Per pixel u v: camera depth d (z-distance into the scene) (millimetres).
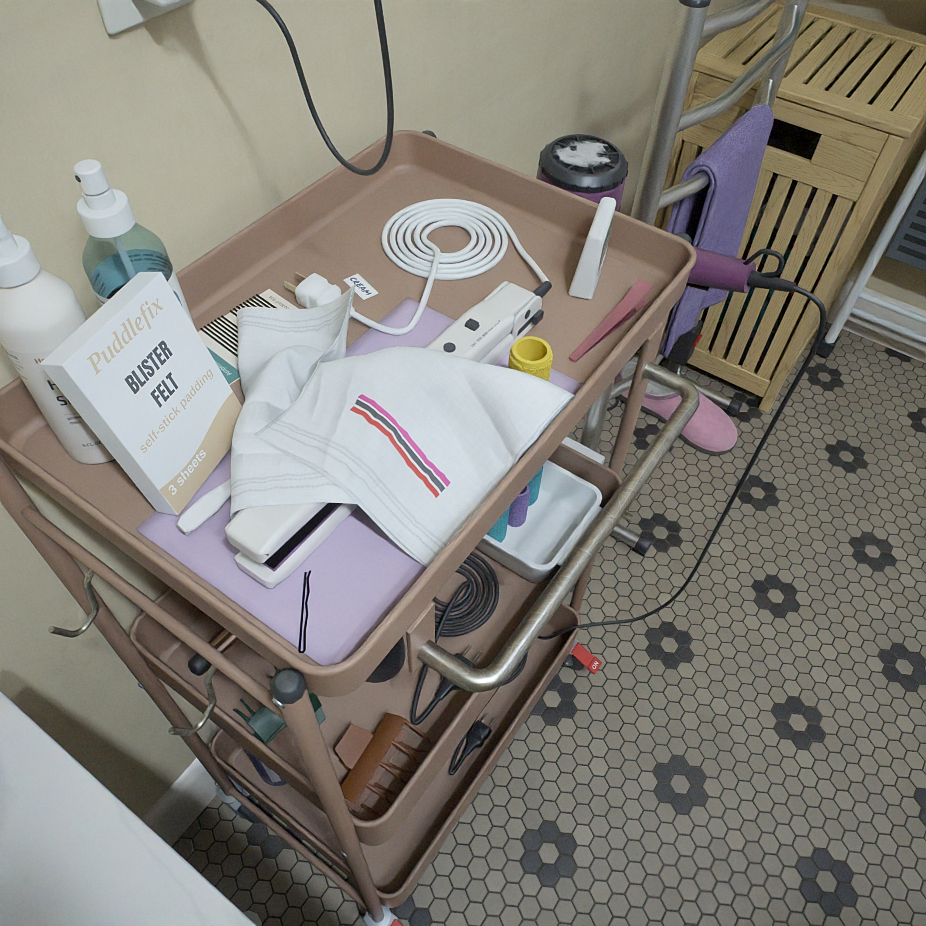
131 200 544
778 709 1216
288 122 633
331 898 1036
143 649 710
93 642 740
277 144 634
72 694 751
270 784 1016
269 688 770
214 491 472
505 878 1058
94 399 412
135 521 479
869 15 1374
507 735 996
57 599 671
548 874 1062
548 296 623
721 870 1072
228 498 489
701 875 1067
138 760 913
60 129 478
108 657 771
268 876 1050
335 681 397
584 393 510
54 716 744
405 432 474
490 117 889
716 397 1592
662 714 1205
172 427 462
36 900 436
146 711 877
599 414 1203
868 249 1640
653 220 935
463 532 438
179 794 1018
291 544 449
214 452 495
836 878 1070
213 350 572
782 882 1066
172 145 550
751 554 1391
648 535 1410
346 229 670
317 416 473
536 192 667
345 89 670
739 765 1161
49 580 652
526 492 847
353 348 576
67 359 396
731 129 1026
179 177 569
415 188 711
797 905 1048
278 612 441
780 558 1388
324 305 576
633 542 1371
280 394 496
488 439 487
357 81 677
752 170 1095
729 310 1505
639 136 1318
